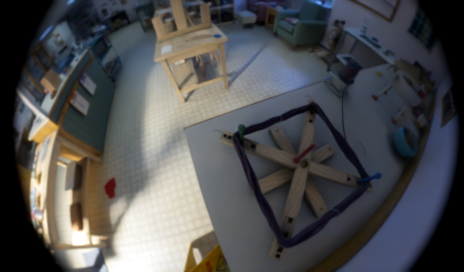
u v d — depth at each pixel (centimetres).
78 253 67.5
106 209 104.5
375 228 24.7
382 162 41.2
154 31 338.7
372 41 124.0
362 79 67.7
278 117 42.6
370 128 49.7
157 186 120.8
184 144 143.6
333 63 217.6
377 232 23.9
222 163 45.5
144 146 143.4
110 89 188.0
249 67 207.2
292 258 29.5
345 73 51.2
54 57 326.8
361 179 31.8
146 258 84.5
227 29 293.9
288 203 32.5
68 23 268.2
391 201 29.3
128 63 247.7
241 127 33.7
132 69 231.3
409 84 37.8
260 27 297.3
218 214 37.3
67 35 304.5
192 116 162.1
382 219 25.6
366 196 35.8
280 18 223.1
